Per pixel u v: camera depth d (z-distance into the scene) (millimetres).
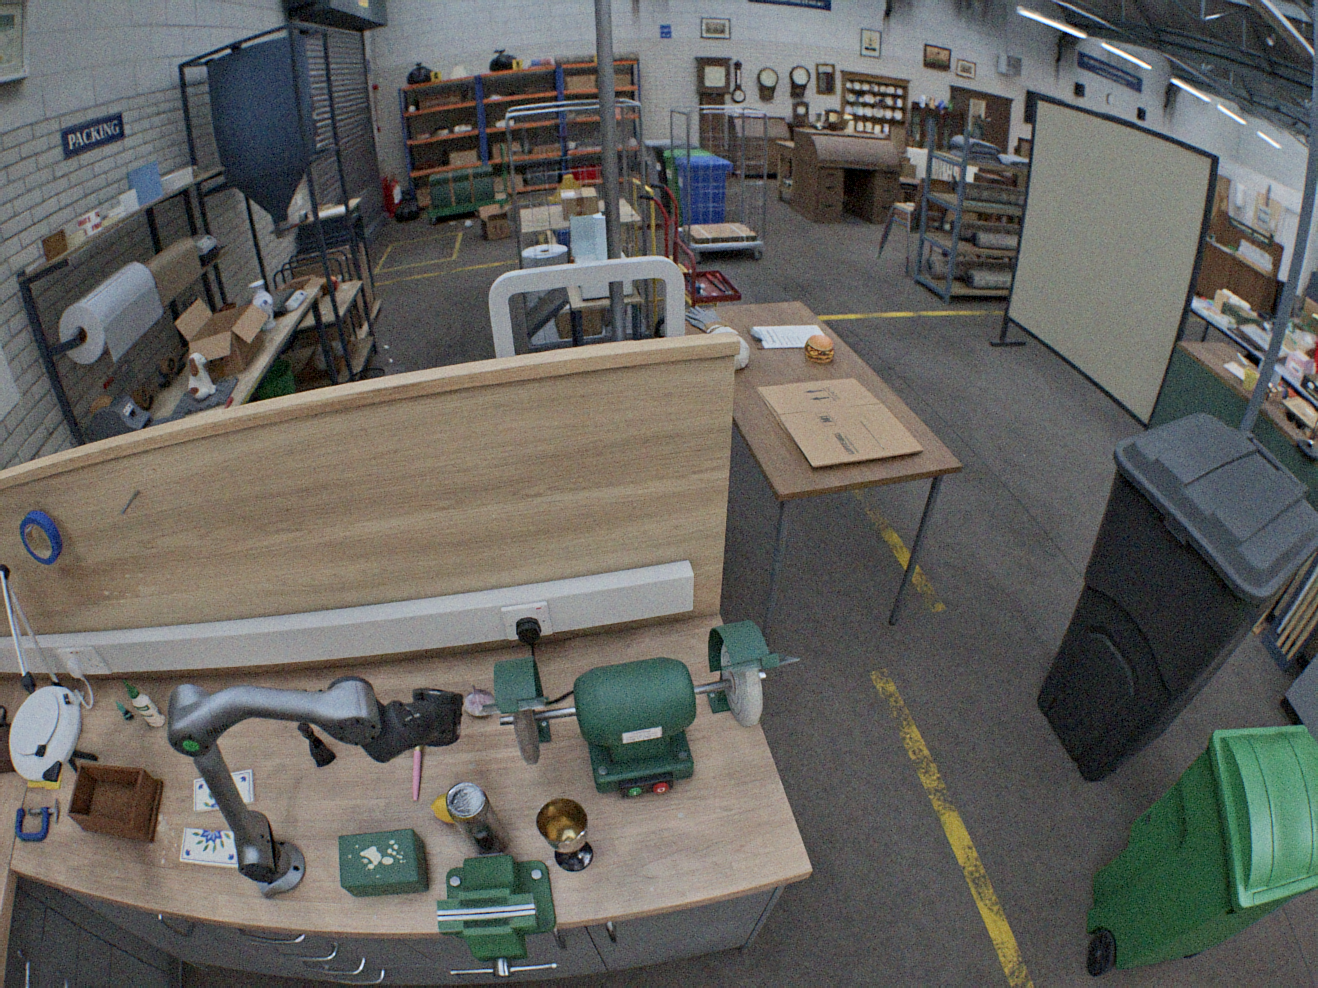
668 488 1125
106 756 979
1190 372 2579
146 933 991
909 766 1926
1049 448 3375
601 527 1149
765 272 5703
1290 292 1671
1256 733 993
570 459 1051
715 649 1095
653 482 1111
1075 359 3666
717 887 880
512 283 1925
